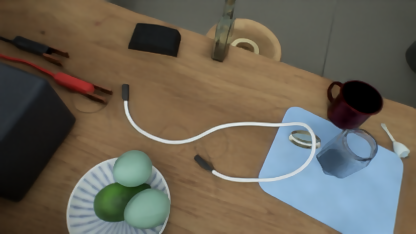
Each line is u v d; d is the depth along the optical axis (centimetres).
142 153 44.9
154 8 199.5
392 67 195.2
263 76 66.8
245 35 111.3
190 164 54.7
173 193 51.8
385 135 62.3
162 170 53.6
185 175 53.6
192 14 200.4
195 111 60.4
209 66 66.6
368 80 187.4
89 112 57.8
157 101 60.7
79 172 51.9
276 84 66.1
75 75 61.7
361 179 56.5
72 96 59.2
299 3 217.7
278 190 53.7
